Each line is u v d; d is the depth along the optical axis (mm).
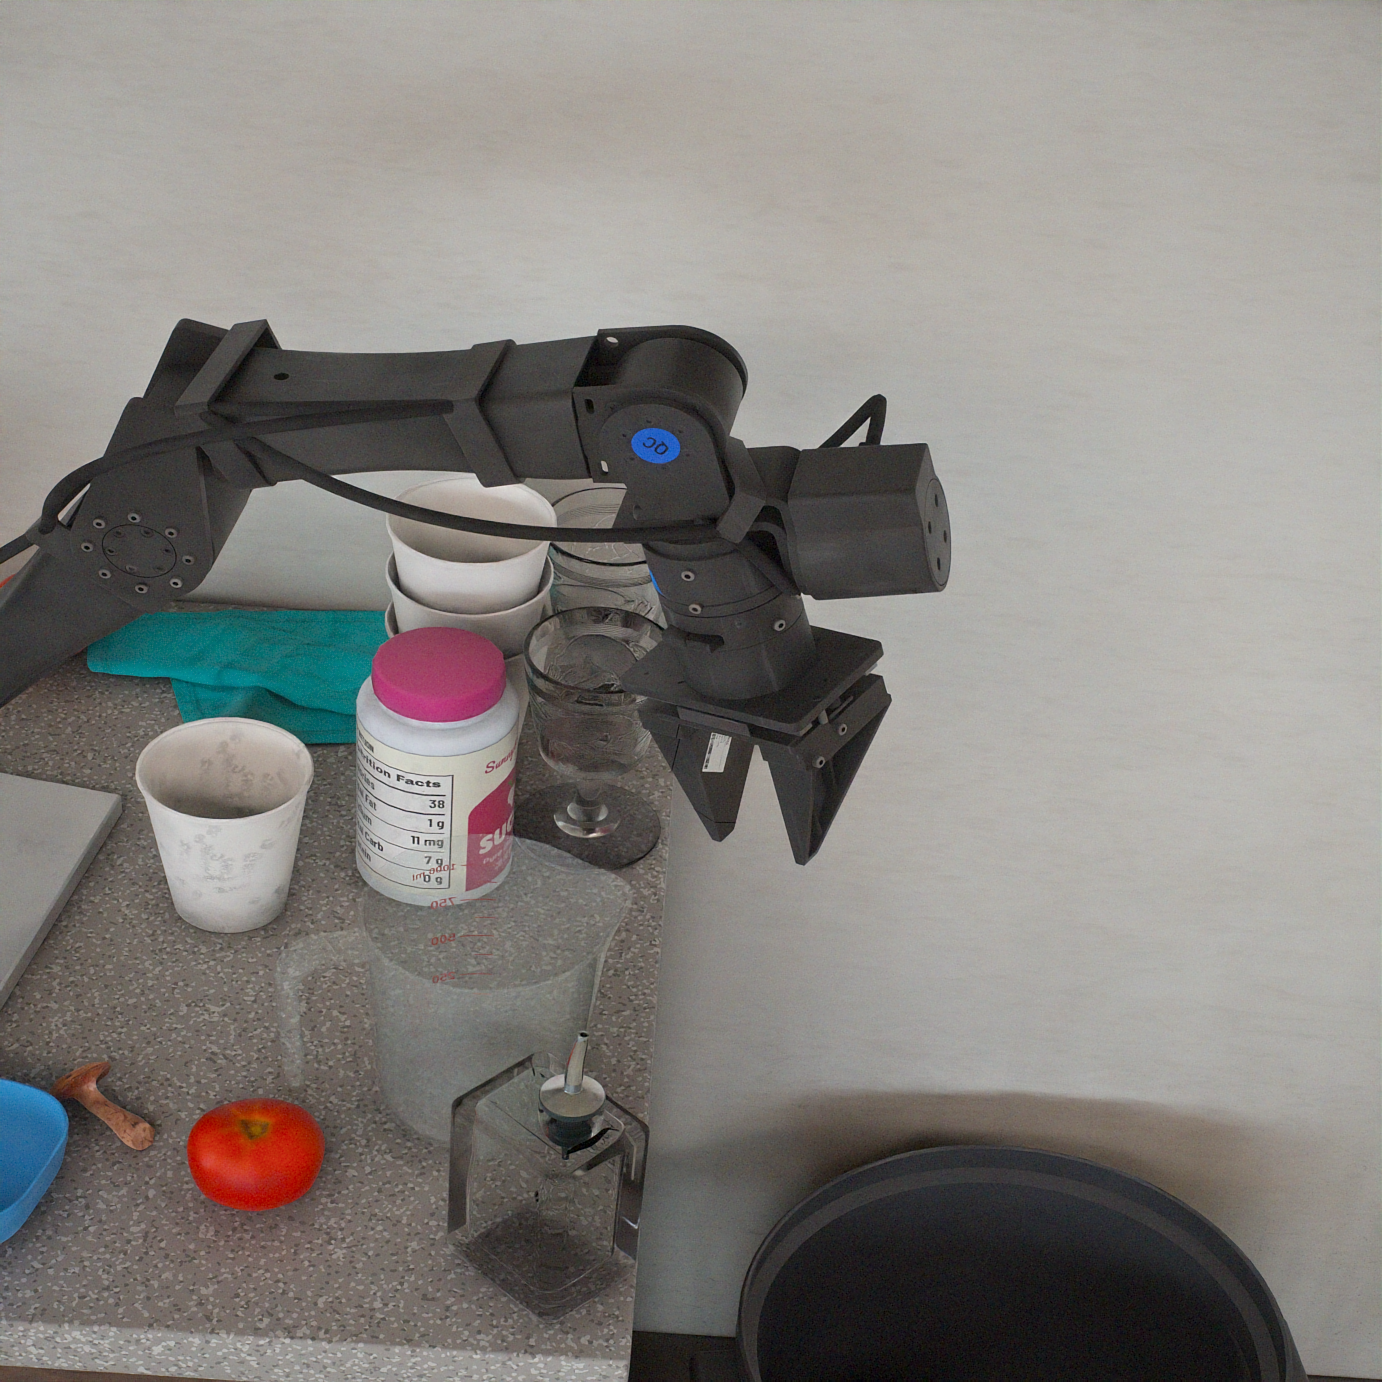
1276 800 2049
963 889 2120
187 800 1724
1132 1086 2260
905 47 1662
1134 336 1789
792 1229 2169
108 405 1854
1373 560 1900
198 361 1463
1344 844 2075
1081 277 1762
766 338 1800
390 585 1744
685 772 1531
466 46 1672
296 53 1679
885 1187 2209
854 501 1387
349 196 1742
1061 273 1760
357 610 1962
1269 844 2078
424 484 1756
